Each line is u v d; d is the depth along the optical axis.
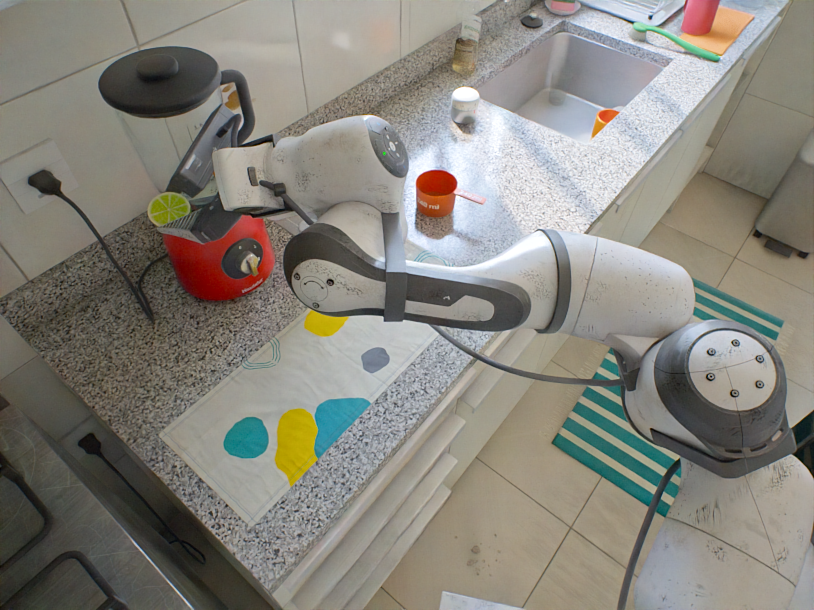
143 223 0.965
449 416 1.058
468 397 1.065
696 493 0.506
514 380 1.444
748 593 0.451
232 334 0.903
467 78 1.410
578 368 1.911
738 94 2.290
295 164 0.604
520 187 1.149
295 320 0.922
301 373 0.859
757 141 2.370
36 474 0.783
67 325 0.907
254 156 0.613
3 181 0.764
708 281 2.174
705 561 0.469
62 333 0.897
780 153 2.341
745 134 2.383
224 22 0.915
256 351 0.884
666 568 0.487
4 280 0.843
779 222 2.221
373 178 0.584
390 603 1.450
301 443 0.788
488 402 1.314
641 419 0.568
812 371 1.924
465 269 0.559
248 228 0.882
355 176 0.583
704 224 2.377
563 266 0.557
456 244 1.042
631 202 1.478
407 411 0.824
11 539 0.729
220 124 0.652
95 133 0.839
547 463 1.696
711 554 0.469
